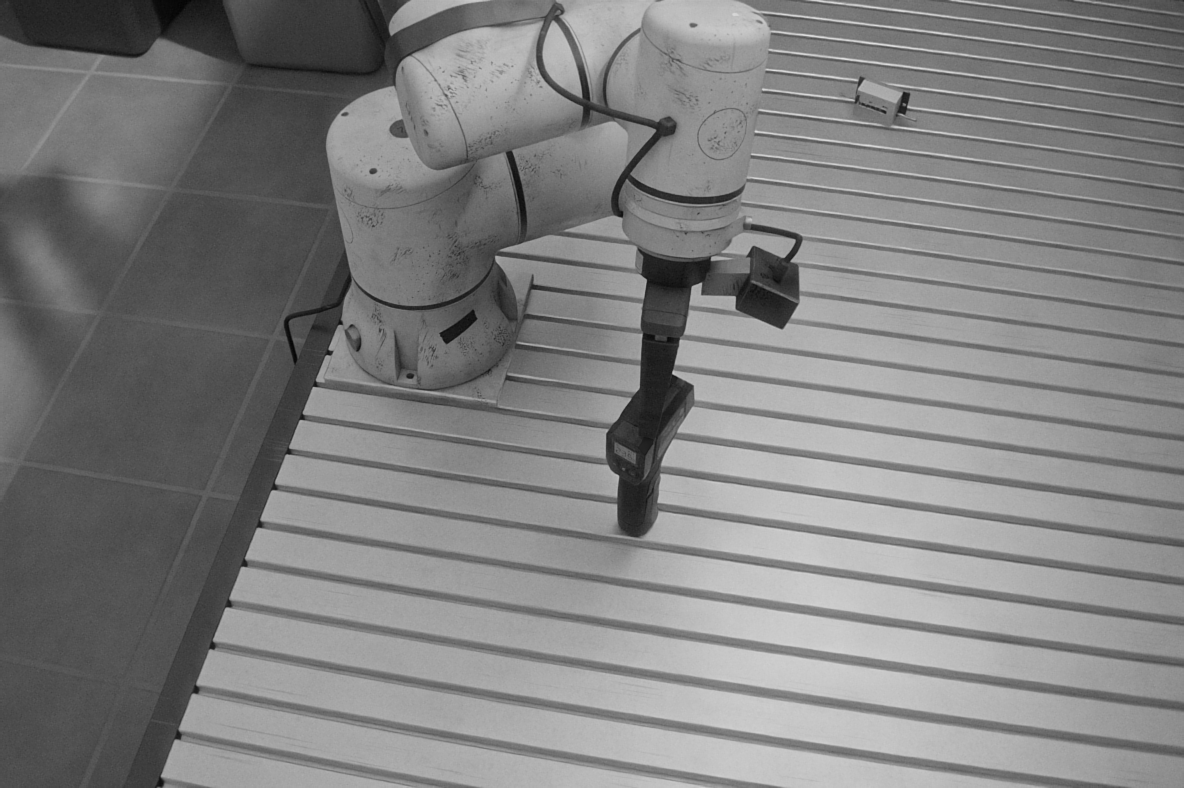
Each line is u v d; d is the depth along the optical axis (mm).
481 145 997
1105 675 1148
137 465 2334
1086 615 1189
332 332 1422
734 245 1508
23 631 2108
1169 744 1103
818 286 1466
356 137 1181
